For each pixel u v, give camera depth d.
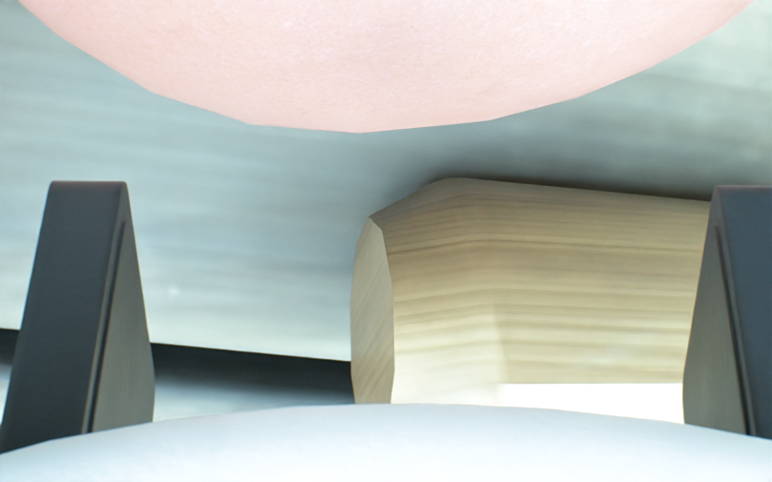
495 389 0.165
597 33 0.139
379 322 0.177
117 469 0.075
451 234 0.174
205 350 0.210
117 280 0.102
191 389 0.202
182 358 0.207
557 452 0.075
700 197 0.205
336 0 0.128
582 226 0.177
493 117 0.149
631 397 0.169
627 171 0.202
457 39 0.133
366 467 0.074
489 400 0.165
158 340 0.198
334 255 0.198
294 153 0.193
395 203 0.186
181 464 0.075
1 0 0.181
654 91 0.199
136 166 0.190
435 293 0.169
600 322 0.169
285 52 0.131
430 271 0.171
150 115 0.188
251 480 0.073
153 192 0.191
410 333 0.169
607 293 0.171
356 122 0.143
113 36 0.135
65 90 0.185
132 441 0.077
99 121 0.187
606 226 0.178
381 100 0.138
